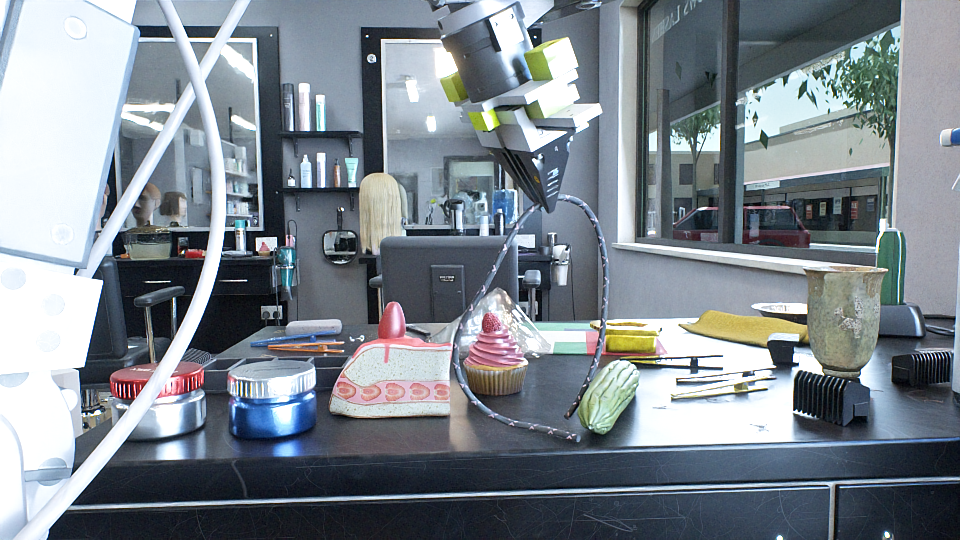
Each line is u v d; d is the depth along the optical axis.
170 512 0.454
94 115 0.203
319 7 3.457
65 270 0.202
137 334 3.526
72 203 0.198
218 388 0.639
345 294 3.591
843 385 0.521
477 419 0.548
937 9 1.137
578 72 3.564
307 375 0.515
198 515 0.456
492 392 0.622
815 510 0.482
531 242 3.599
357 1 3.466
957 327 0.564
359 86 3.503
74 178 0.199
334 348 0.868
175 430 0.505
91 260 0.270
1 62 0.182
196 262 3.188
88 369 2.234
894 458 0.489
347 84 3.498
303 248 3.557
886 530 0.487
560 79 0.409
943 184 1.129
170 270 3.205
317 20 3.462
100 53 0.204
